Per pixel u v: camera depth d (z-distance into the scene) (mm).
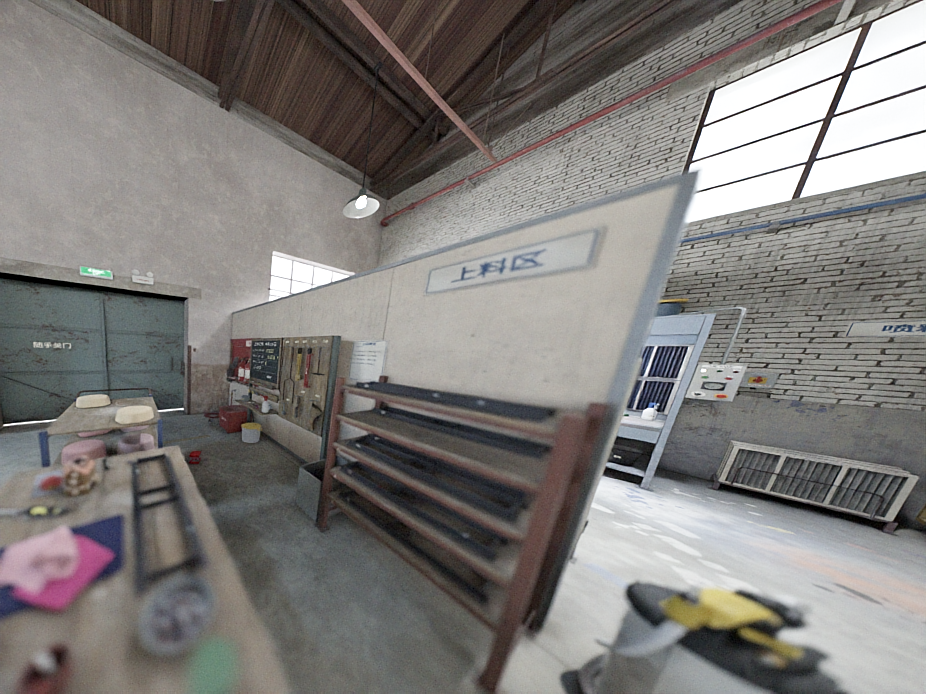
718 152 2425
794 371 2112
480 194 3954
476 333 1206
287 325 2665
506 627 787
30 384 3312
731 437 2340
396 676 867
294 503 1820
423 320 1423
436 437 1085
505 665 796
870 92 1933
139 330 3842
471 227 4070
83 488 901
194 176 3436
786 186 2188
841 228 1959
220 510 1712
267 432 3135
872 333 1883
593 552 1460
